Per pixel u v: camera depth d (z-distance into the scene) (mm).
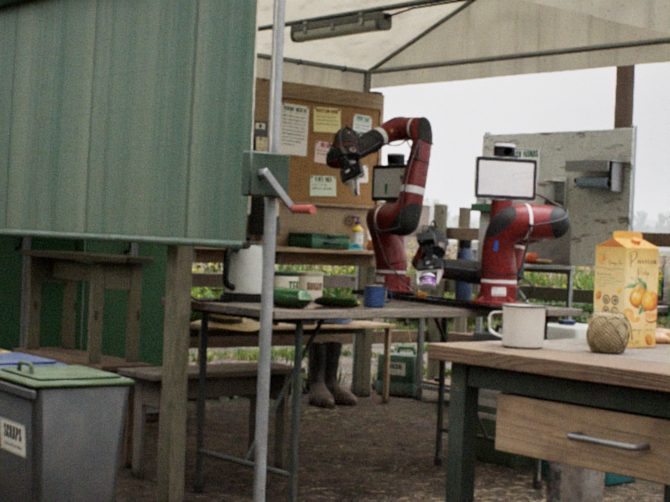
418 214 5455
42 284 6161
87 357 5217
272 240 4060
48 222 5127
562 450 2239
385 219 5497
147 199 4553
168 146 4461
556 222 4802
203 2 4330
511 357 2281
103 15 4851
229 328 6952
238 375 5181
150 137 4553
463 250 5669
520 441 2314
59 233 5030
